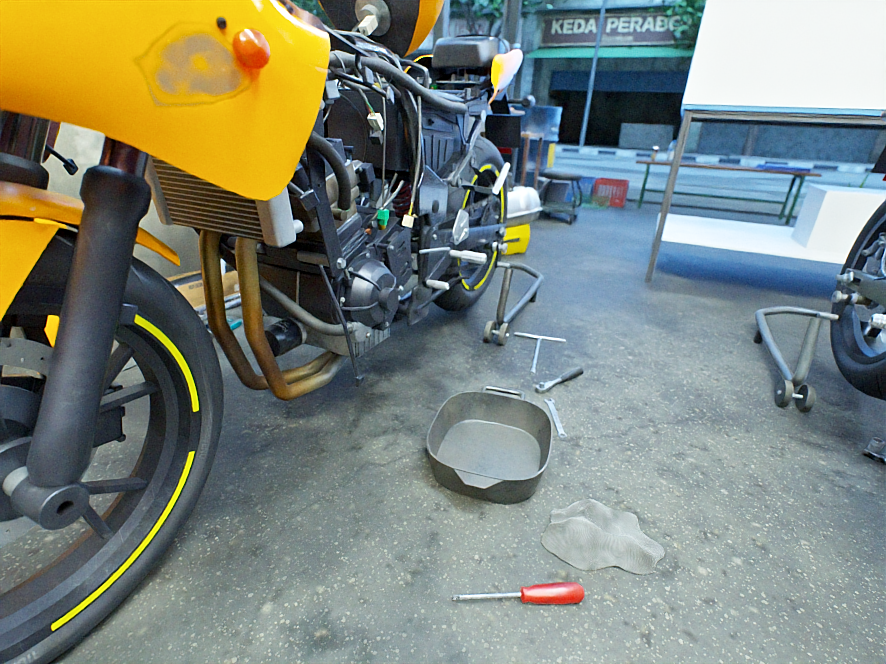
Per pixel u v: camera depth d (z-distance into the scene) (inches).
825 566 32.12
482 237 57.72
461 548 32.05
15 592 23.42
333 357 43.11
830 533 34.86
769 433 46.38
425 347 60.44
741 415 49.16
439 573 30.19
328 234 30.36
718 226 102.54
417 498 36.11
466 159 47.97
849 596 30.08
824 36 67.91
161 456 27.87
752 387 54.83
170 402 27.47
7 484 19.86
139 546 26.50
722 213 180.27
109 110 14.73
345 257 35.36
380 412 46.51
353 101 38.92
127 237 19.30
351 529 33.09
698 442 44.46
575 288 85.99
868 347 52.31
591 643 26.53
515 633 26.85
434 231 44.54
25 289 18.95
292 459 39.53
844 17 66.35
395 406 47.61
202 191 27.55
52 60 13.15
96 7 13.18
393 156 39.11
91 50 13.56
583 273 95.29
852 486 39.77
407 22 36.99
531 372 55.33
